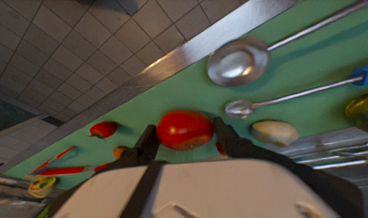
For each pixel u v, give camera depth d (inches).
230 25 3.41
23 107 53.03
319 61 3.95
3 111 55.72
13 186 18.53
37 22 30.93
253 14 3.22
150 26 30.33
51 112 54.55
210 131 4.29
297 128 6.24
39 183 13.14
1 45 35.33
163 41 32.51
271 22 3.32
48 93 46.98
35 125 50.36
